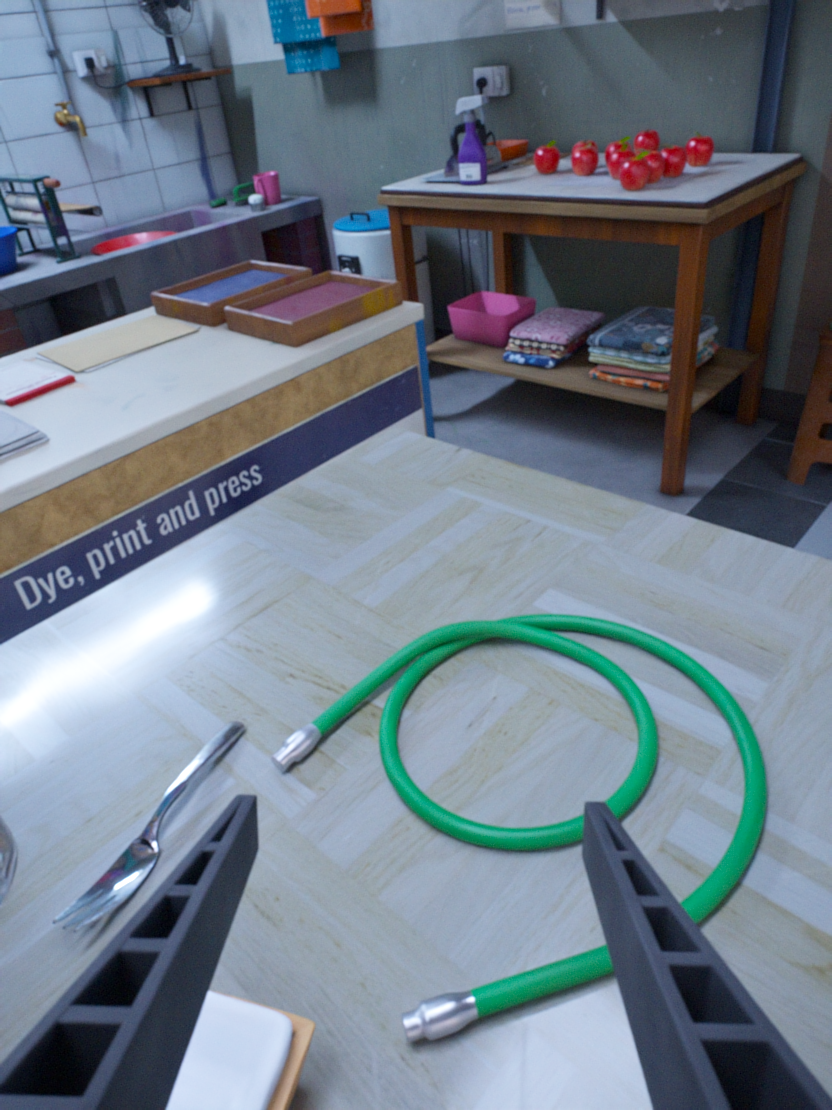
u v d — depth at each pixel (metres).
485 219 2.204
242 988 0.389
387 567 0.682
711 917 0.394
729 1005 0.096
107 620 0.661
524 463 2.479
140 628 0.646
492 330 2.642
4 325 2.679
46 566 0.808
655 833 0.437
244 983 0.391
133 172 3.372
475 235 2.979
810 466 2.278
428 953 0.394
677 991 0.095
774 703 0.506
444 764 0.493
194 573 0.707
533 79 2.528
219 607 0.659
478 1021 0.364
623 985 0.115
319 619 0.631
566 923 0.399
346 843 0.453
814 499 2.132
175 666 0.601
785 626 0.566
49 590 0.819
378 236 2.808
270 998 0.383
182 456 0.899
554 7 2.371
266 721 0.542
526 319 2.678
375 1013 0.372
